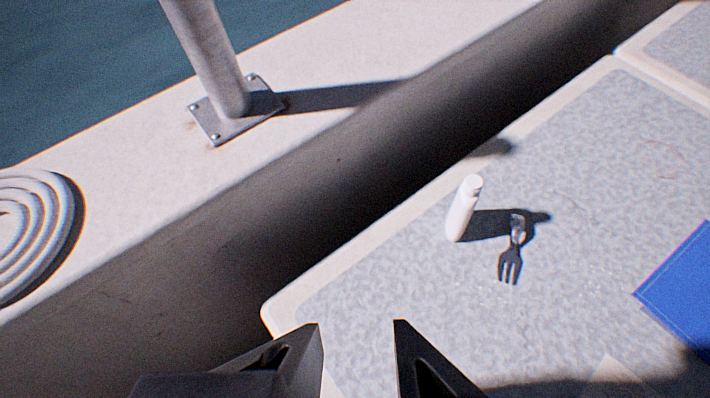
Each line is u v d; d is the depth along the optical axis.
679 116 0.655
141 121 0.491
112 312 0.502
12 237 0.391
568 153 0.624
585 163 0.611
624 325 0.475
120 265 0.405
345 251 0.550
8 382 0.465
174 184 0.434
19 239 0.392
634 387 0.437
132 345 0.595
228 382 0.073
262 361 0.097
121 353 0.591
